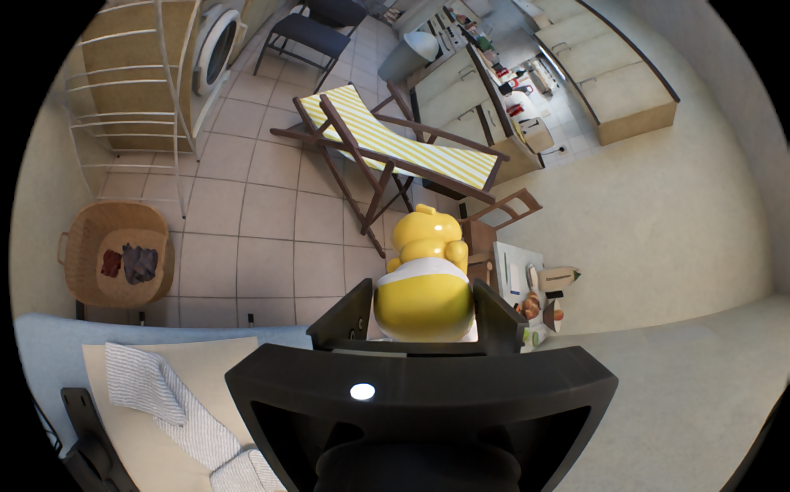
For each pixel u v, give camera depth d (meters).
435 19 1.703
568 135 1.365
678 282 0.763
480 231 1.498
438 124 1.682
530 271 1.213
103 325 0.100
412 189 1.806
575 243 1.390
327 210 1.285
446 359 0.054
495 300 0.094
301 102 0.889
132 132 0.392
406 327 0.121
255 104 1.012
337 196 1.344
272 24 1.050
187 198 0.749
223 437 0.180
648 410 0.292
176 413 0.132
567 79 1.081
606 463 0.220
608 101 0.853
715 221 0.498
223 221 0.879
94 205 0.257
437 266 0.126
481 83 1.344
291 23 0.736
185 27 0.178
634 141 0.948
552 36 1.013
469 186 0.824
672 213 0.793
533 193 1.646
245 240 0.949
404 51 1.498
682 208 0.723
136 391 0.110
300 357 0.053
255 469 0.178
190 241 0.753
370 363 0.053
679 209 0.744
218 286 0.827
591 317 1.264
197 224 0.784
